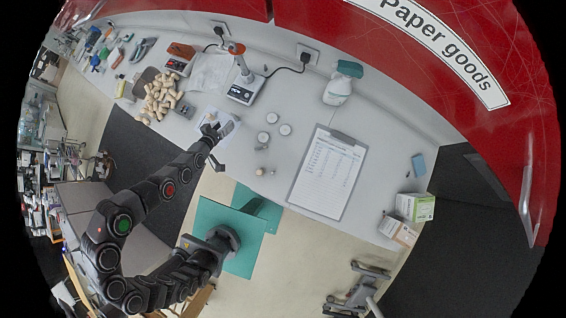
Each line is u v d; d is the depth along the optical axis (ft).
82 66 2.136
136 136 4.963
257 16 0.263
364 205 1.892
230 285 4.618
